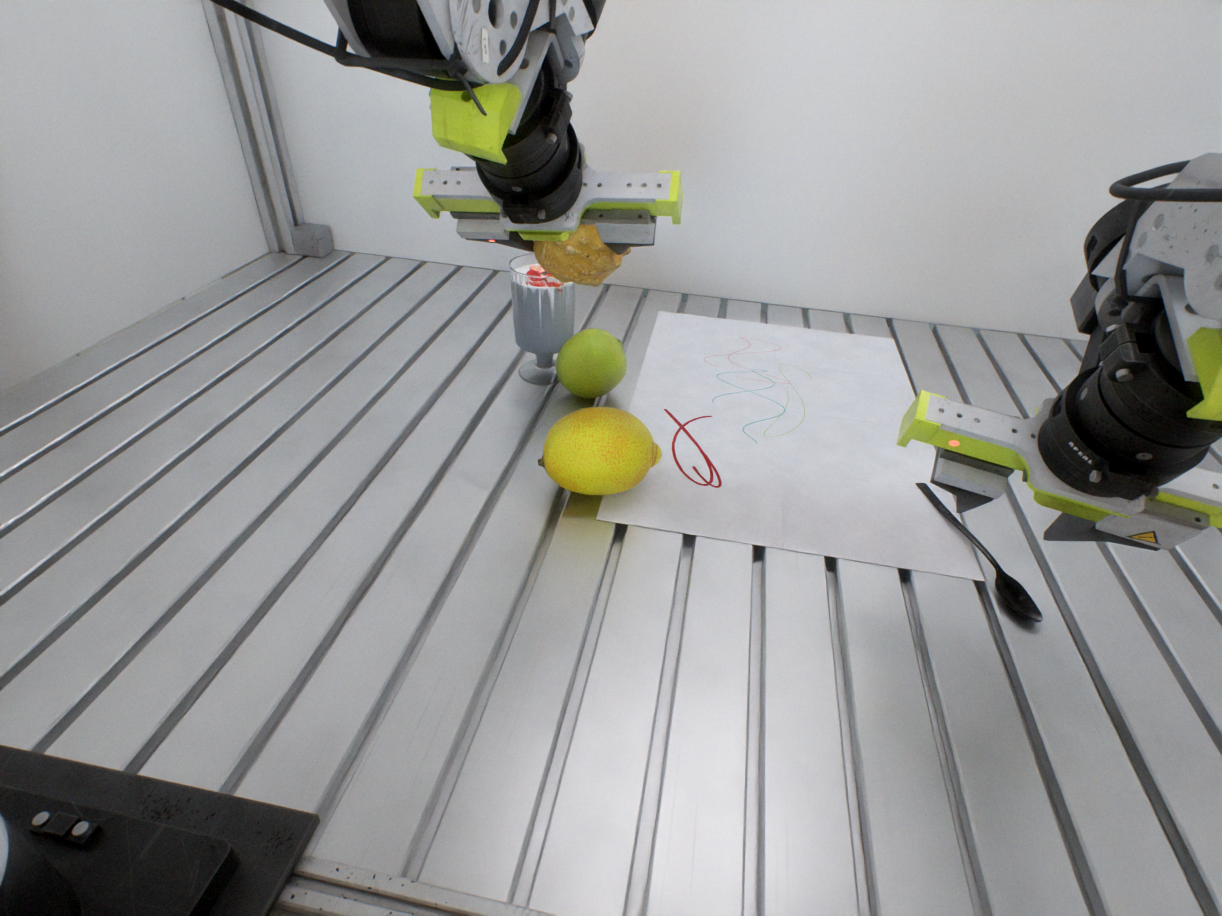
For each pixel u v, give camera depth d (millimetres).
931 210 801
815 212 826
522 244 527
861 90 744
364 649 421
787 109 768
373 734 388
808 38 726
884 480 592
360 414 645
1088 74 700
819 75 744
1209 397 267
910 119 751
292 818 313
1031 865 339
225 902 285
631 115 803
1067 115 723
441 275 925
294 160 916
